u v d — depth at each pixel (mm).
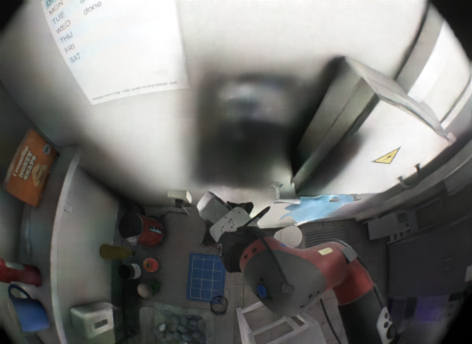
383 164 230
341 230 1606
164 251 746
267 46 173
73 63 145
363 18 91
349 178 292
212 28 152
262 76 220
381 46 116
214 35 162
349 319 156
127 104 261
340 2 86
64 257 345
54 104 209
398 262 1150
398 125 136
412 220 1167
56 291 154
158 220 772
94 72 176
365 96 136
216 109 288
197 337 647
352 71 147
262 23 143
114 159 444
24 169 163
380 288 1218
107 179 588
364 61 154
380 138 168
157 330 635
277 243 241
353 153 210
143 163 470
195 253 744
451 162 357
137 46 157
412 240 1017
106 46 143
